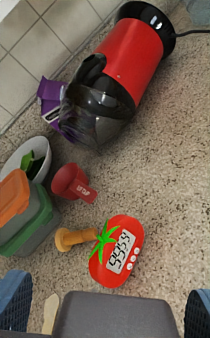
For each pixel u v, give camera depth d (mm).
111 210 486
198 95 507
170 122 514
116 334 67
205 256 346
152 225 418
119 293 391
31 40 655
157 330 70
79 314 73
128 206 467
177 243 378
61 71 711
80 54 701
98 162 583
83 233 465
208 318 125
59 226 549
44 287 485
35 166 713
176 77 576
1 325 113
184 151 457
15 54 656
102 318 72
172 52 635
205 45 574
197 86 522
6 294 126
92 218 504
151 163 488
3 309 116
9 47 644
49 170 688
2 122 719
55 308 438
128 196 479
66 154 679
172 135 493
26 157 706
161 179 455
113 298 81
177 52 622
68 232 483
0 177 720
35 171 667
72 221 533
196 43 597
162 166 468
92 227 468
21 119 722
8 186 524
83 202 544
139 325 71
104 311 75
